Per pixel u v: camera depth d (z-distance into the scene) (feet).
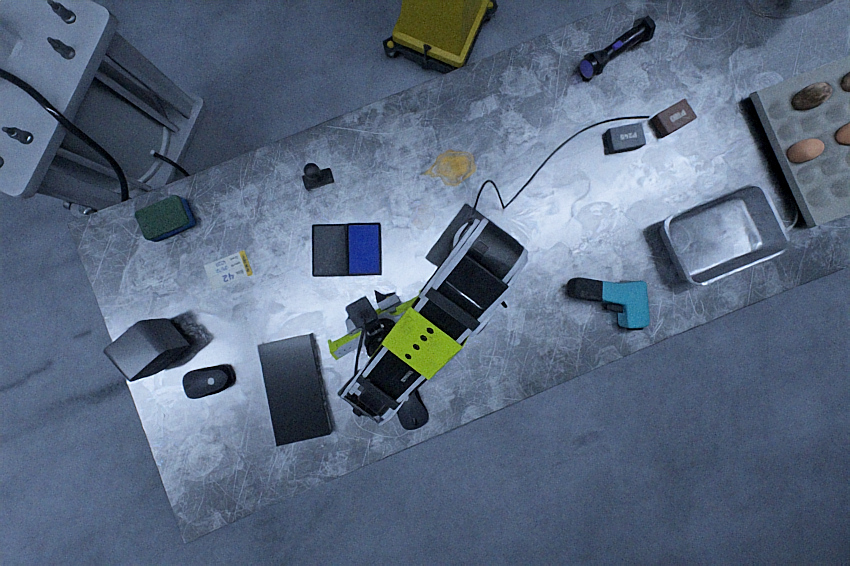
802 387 5.389
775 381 5.392
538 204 2.702
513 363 2.639
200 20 5.670
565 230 2.692
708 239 2.686
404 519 5.277
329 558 5.247
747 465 5.328
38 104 2.744
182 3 5.683
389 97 2.743
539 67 2.757
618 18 2.778
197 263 2.674
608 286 2.539
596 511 5.288
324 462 2.600
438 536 5.265
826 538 5.281
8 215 5.503
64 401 5.360
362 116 2.735
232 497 2.586
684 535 5.274
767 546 5.272
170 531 5.265
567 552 5.257
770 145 2.727
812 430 5.357
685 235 2.687
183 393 2.624
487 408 2.622
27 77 2.755
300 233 2.687
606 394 5.377
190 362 2.636
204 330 2.648
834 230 2.694
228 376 2.570
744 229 2.690
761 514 5.293
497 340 2.648
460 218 2.644
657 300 2.665
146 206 2.696
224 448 2.604
